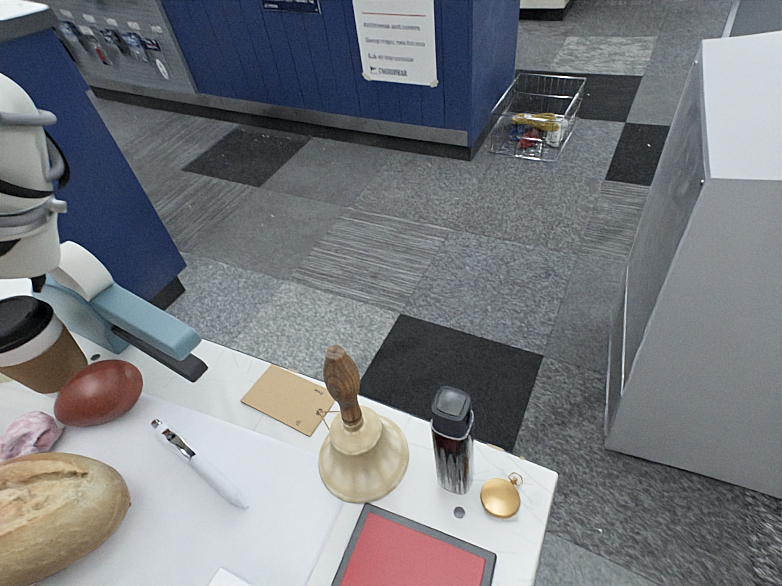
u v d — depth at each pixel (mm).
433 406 359
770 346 944
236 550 419
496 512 406
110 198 1614
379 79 2315
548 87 2846
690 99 1037
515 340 1642
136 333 491
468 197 2221
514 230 2029
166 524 441
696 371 1044
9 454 489
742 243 819
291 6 2268
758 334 933
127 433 508
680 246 864
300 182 2456
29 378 509
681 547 1197
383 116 2442
